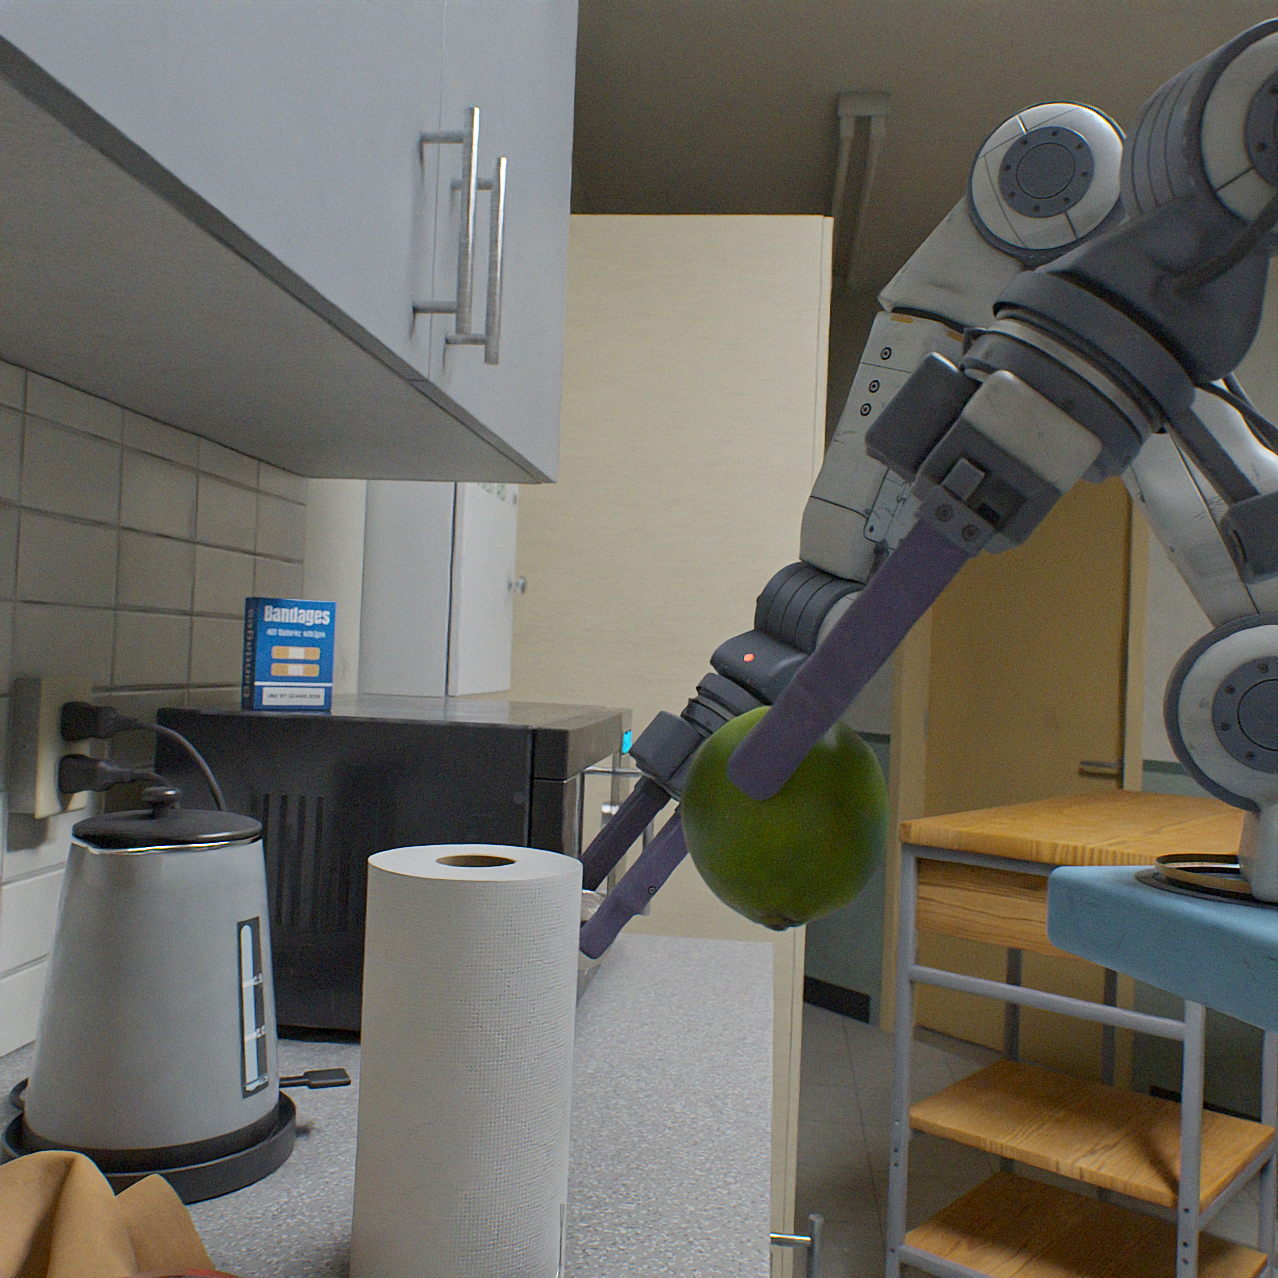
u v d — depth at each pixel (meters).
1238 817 2.455
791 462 2.316
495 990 0.604
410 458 1.389
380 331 0.863
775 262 2.327
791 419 2.317
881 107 2.948
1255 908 0.647
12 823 1.005
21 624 1.006
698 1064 1.056
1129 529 3.811
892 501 0.777
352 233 0.801
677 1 2.581
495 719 1.116
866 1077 3.810
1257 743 0.662
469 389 1.110
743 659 0.779
